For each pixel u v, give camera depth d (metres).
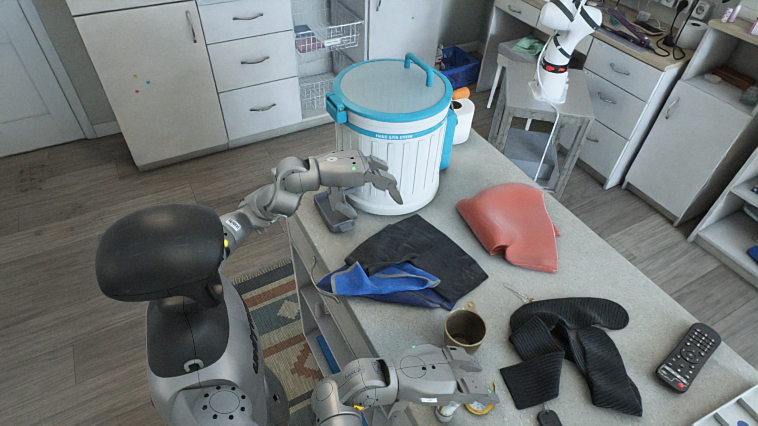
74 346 1.798
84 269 2.068
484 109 3.173
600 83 2.386
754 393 0.803
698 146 2.143
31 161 2.598
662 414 0.773
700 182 2.187
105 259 0.473
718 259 2.246
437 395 0.603
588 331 0.878
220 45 2.279
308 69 3.192
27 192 2.415
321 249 1.010
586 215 2.440
